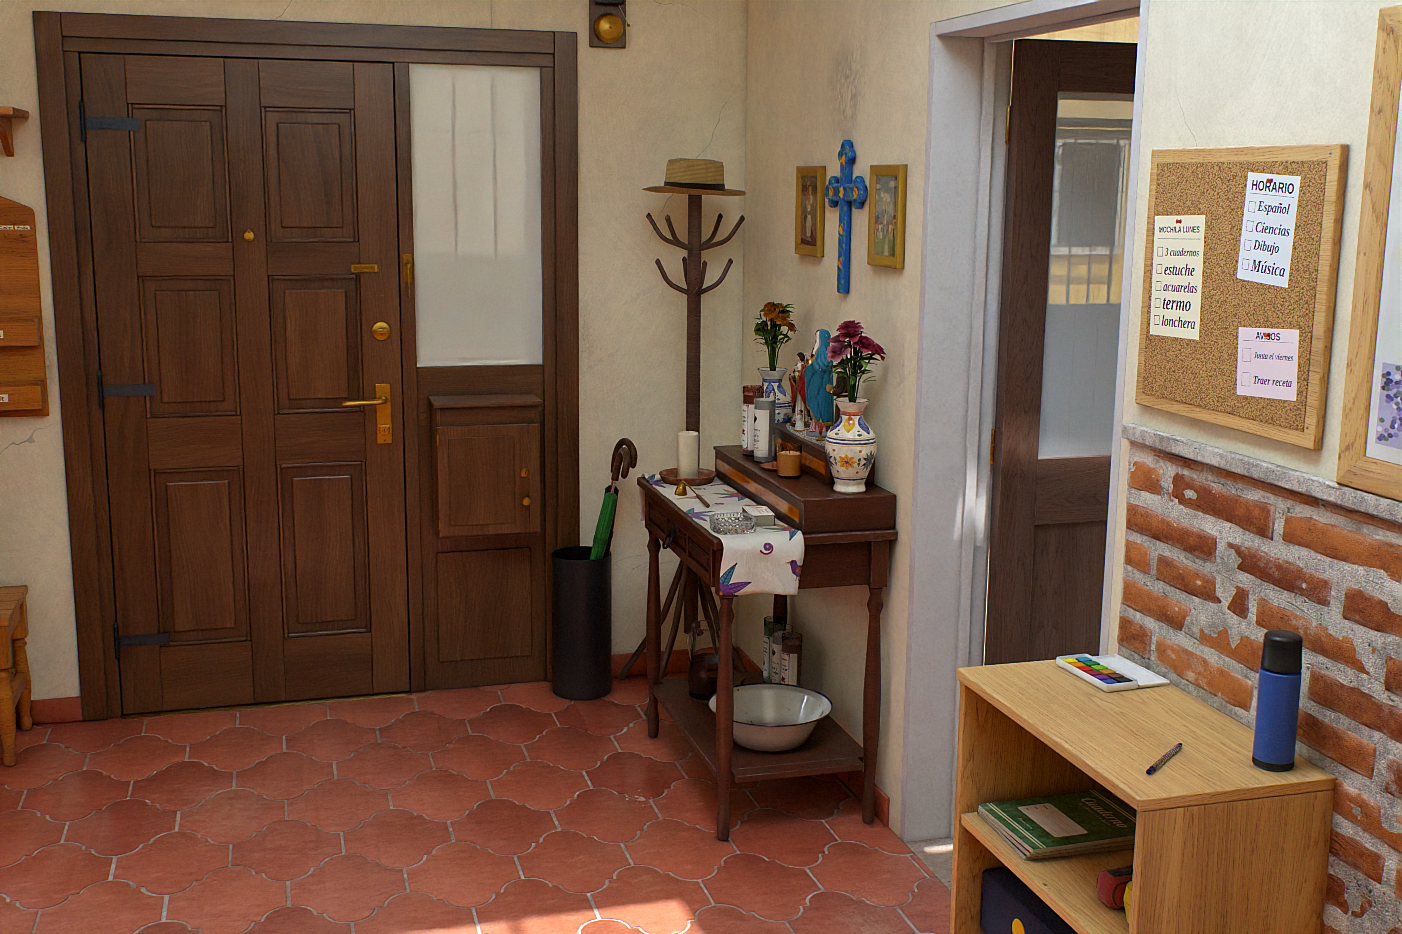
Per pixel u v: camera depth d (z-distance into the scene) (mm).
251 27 4515
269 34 4533
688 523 3987
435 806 4140
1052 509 3840
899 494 3879
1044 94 3621
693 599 4971
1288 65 2341
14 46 4366
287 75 4584
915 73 3678
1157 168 2661
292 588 4885
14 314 4481
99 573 4697
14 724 4374
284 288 4708
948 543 3820
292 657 4913
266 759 4460
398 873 3741
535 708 4910
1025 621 3875
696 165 4647
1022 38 3578
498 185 4845
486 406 4769
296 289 4713
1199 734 2462
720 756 3892
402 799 4184
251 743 4585
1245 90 2445
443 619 5029
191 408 4697
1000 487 3781
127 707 4797
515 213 4876
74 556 4652
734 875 3748
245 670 4879
